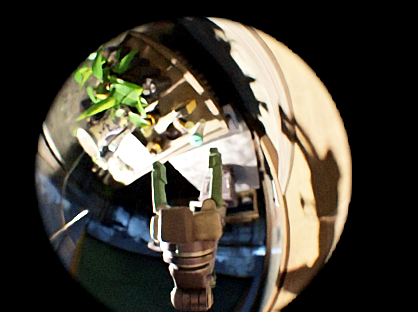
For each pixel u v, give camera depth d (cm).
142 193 405.9
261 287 40.5
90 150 27.7
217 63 45.4
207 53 37.8
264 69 5.5
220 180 13.3
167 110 39.8
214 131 42.6
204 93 28.1
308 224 6.8
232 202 53.9
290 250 11.7
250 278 78.9
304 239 6.7
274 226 62.5
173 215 8.8
